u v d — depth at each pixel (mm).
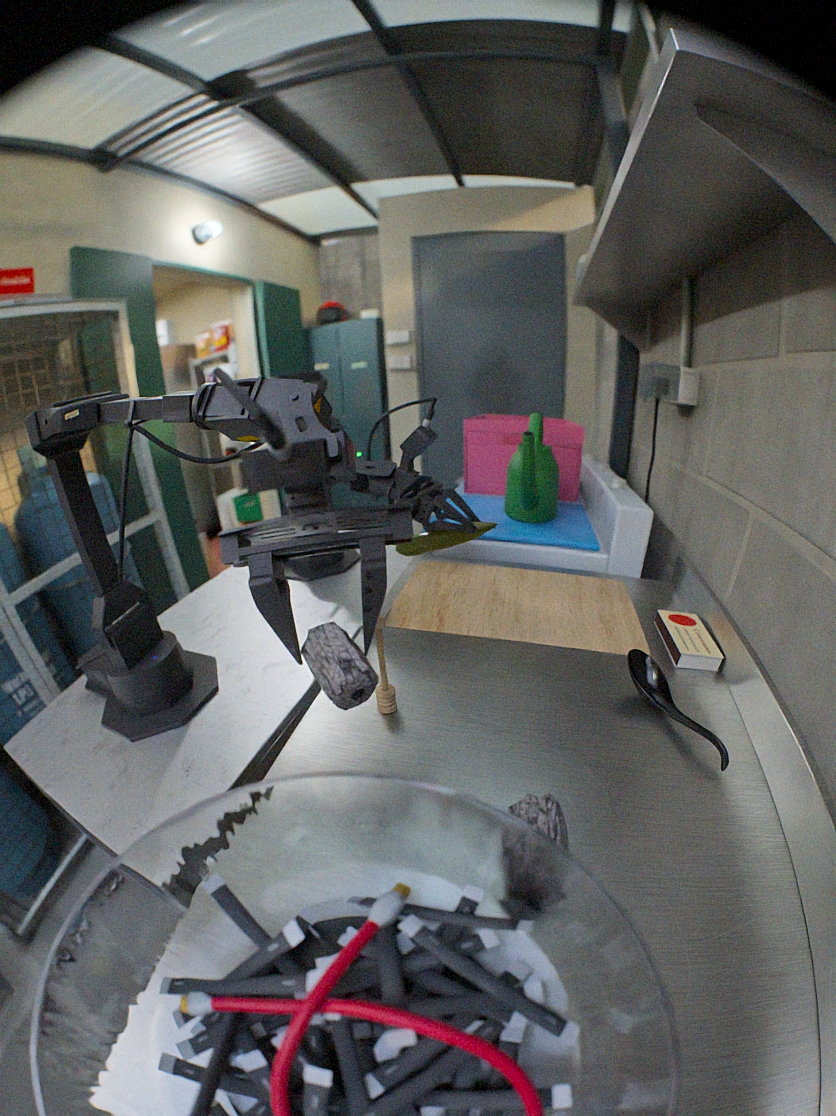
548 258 1205
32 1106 300
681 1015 161
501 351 1571
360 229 1886
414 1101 123
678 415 611
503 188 999
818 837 203
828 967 137
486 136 732
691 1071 128
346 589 818
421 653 494
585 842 282
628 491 733
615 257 407
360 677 283
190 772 444
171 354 2409
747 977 167
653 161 139
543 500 761
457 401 1786
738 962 178
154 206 839
